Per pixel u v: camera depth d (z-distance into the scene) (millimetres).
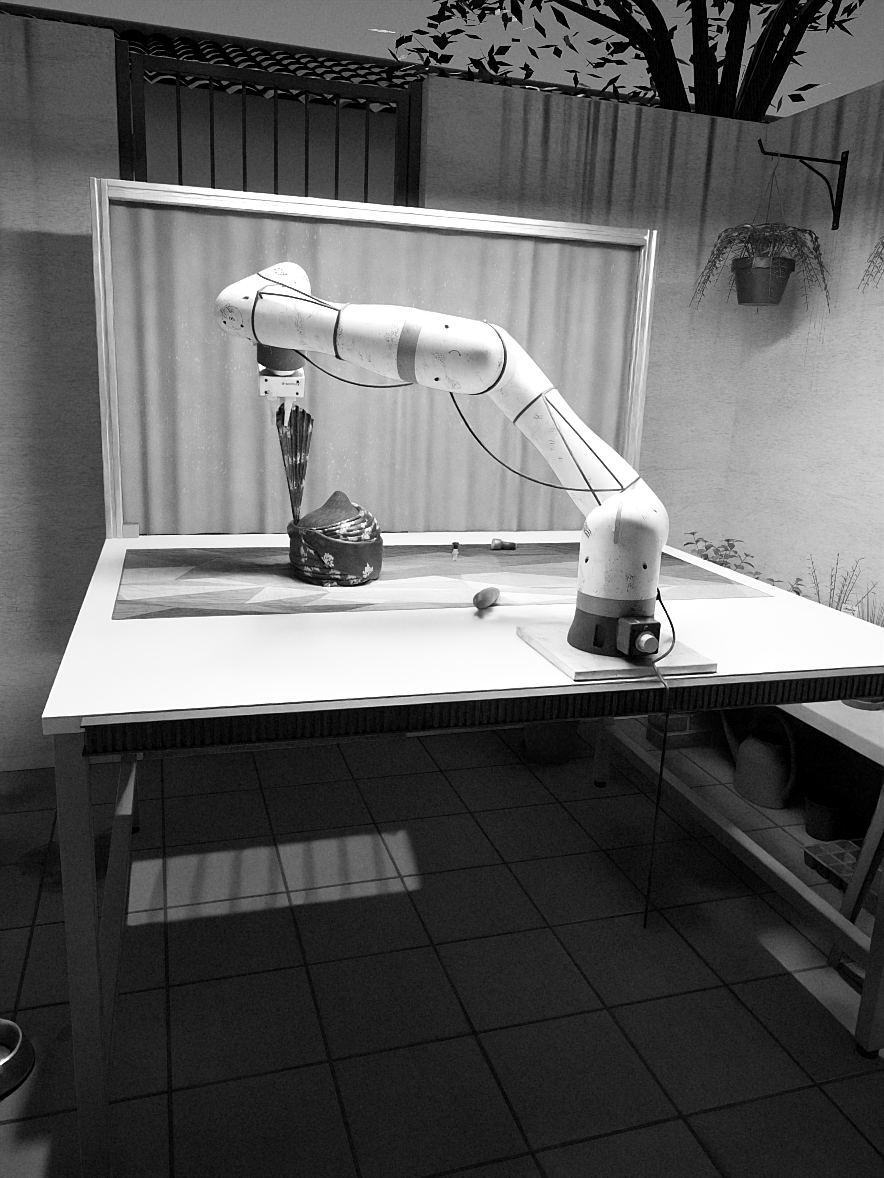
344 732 1286
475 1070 1752
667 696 1380
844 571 2881
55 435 2721
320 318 1575
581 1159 1563
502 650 1561
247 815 2696
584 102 2954
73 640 1516
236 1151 1550
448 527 2682
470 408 2607
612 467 1647
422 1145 1578
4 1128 1577
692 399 3333
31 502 2745
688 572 2249
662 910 2305
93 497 2795
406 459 2606
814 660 1579
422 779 2981
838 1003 1986
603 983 2019
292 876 2387
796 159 3031
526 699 1356
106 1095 1380
